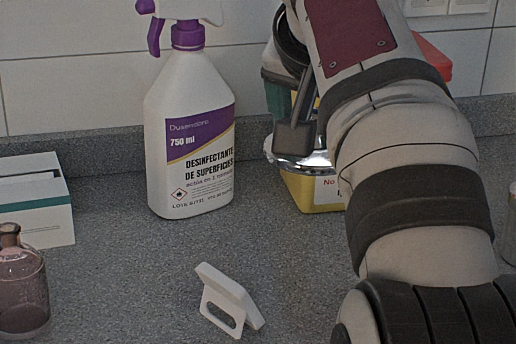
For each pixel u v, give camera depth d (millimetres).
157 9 805
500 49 1091
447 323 254
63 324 760
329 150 331
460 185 290
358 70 348
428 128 301
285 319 773
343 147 315
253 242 889
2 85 945
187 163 889
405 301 261
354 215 305
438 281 270
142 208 947
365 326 259
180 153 879
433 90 323
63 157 988
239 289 716
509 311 260
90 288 810
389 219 286
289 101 671
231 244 884
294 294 808
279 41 536
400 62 337
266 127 1038
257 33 991
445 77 877
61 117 983
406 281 273
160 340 743
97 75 967
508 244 854
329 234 906
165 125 858
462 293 265
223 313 779
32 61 939
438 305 260
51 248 870
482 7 1041
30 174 870
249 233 904
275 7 980
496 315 257
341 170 314
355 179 308
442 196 286
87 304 787
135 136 998
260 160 1059
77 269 838
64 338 743
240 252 871
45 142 972
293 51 538
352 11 383
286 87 602
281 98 647
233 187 954
